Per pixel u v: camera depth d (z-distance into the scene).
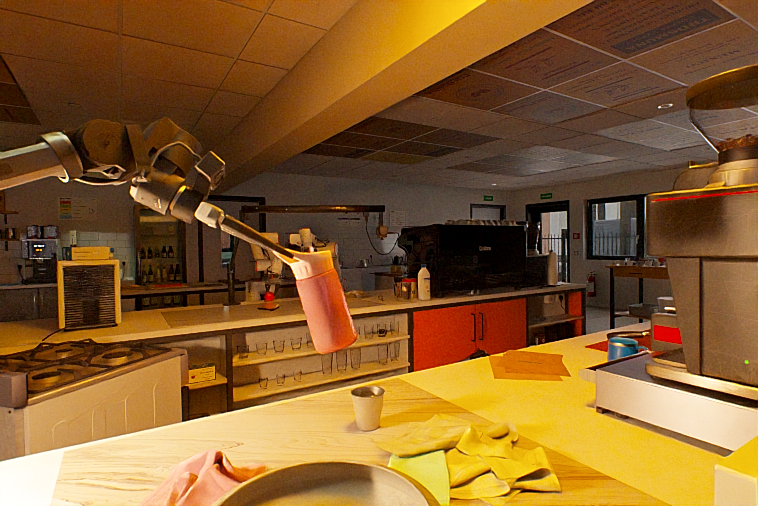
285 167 6.502
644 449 0.831
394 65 1.859
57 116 3.817
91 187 5.650
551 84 3.250
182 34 2.377
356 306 2.772
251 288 3.582
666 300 5.696
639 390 0.925
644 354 1.182
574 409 1.034
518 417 0.992
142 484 0.734
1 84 3.084
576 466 0.771
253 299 3.585
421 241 3.242
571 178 8.110
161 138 0.594
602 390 0.996
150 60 2.702
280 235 7.036
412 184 8.473
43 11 2.124
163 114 3.808
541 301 3.952
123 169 0.549
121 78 2.982
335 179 7.565
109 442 0.894
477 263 3.318
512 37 1.621
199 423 0.983
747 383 0.796
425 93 3.404
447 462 0.787
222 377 2.293
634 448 0.836
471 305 3.203
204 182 0.618
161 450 0.855
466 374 1.320
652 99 3.601
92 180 0.554
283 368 2.631
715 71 3.046
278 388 2.428
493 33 1.587
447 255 3.154
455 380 1.264
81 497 0.698
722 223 0.816
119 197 5.820
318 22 2.271
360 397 0.914
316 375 2.658
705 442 0.856
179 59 2.694
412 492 0.568
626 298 7.912
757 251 0.772
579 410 1.027
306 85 2.664
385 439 0.888
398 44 1.797
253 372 2.532
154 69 2.840
